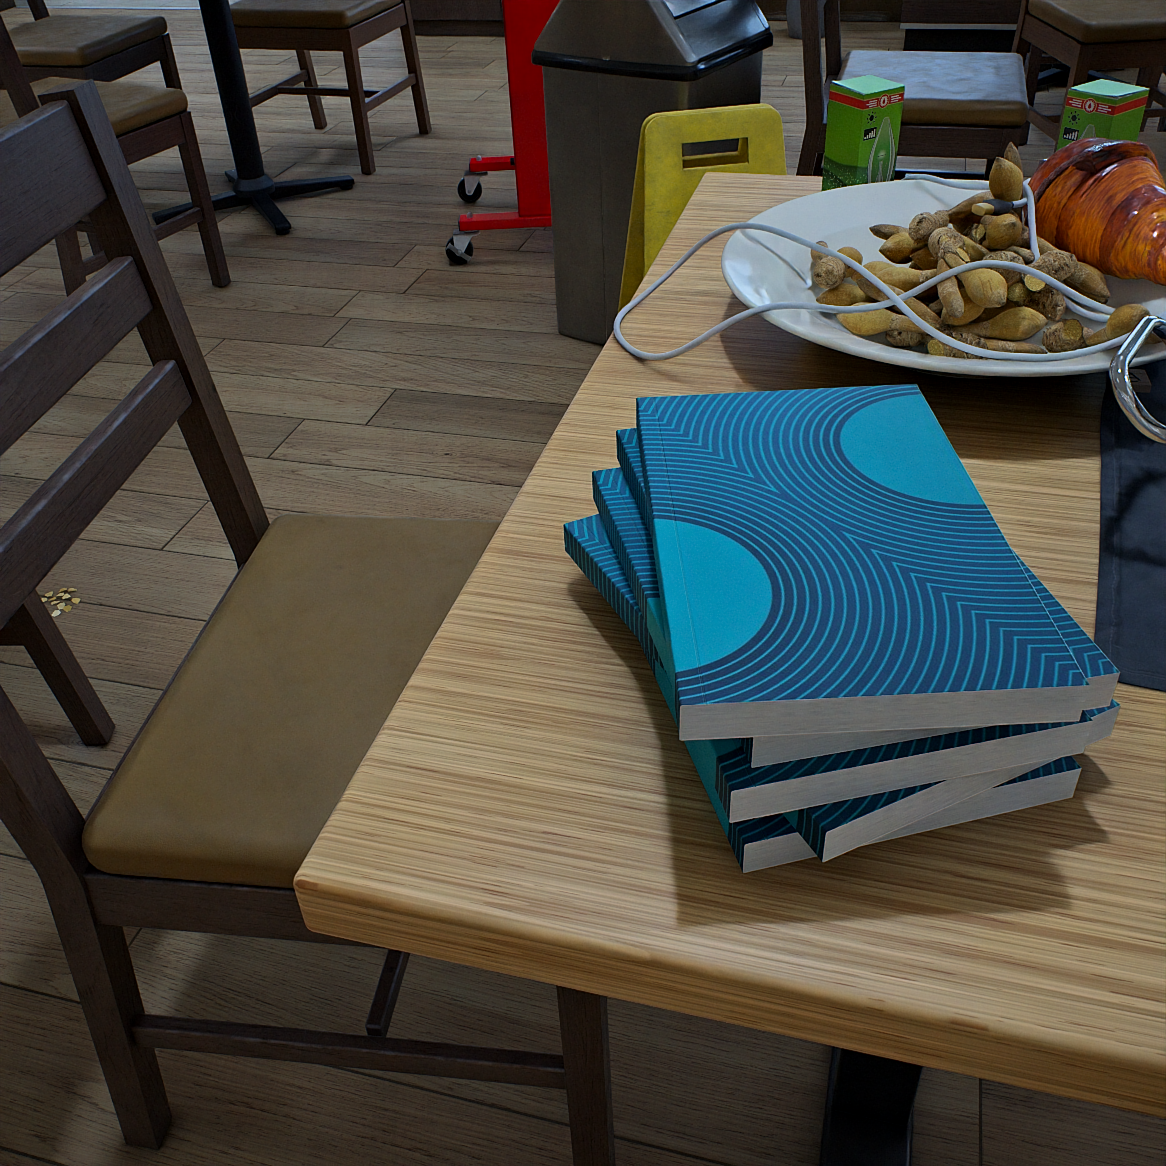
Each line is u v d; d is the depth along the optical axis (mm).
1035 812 409
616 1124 1088
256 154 3199
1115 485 576
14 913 1317
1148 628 486
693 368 702
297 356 2480
